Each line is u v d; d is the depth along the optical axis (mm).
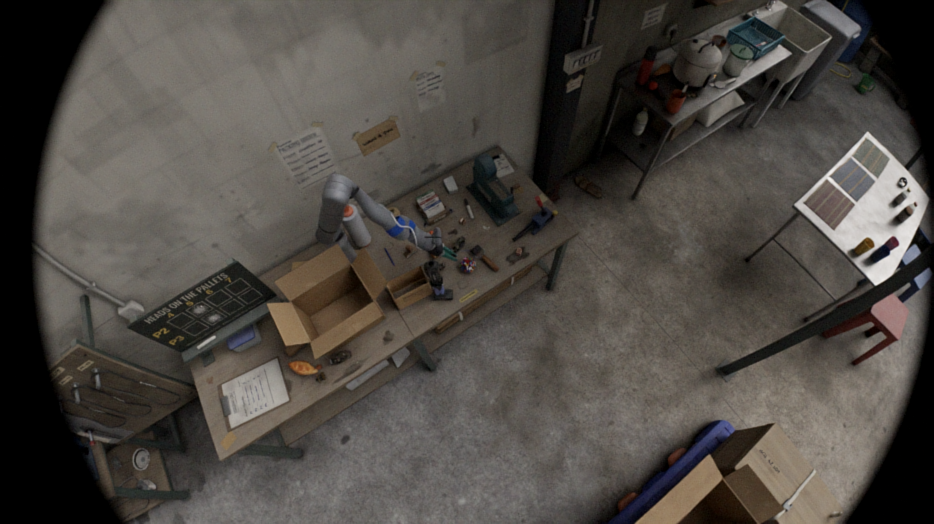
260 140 1448
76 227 1195
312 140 1589
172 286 1676
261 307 1716
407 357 2333
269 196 1665
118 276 1454
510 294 2509
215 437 1593
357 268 1731
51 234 1132
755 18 2790
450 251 1830
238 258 1811
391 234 1567
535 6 1735
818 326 1623
